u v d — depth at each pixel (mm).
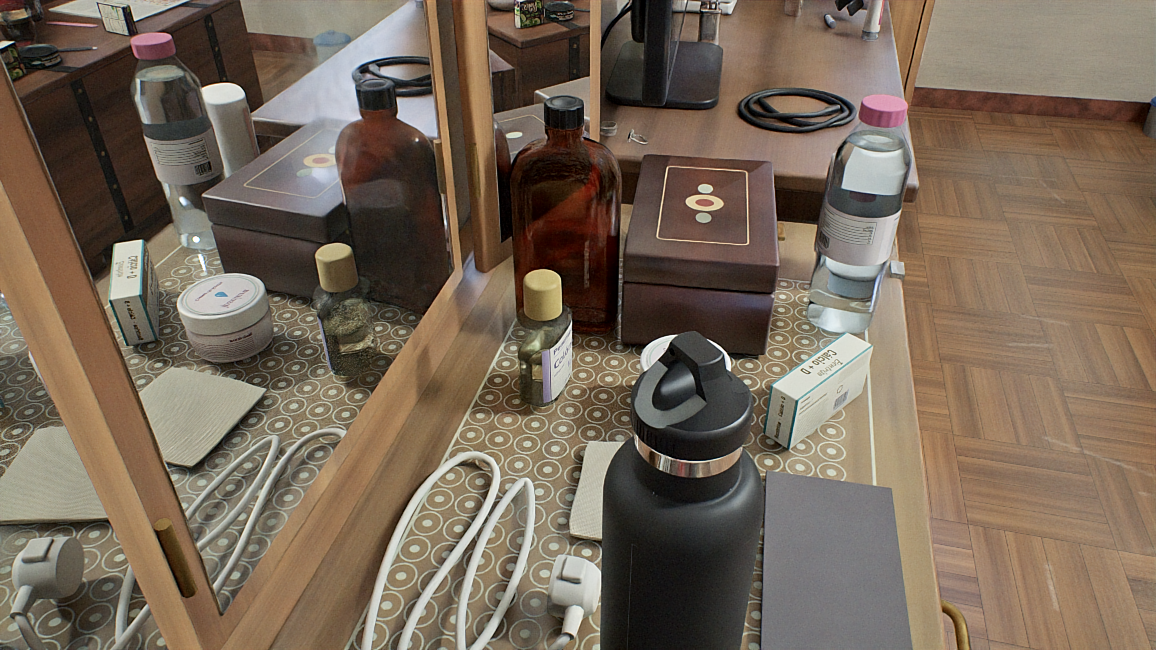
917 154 2839
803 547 590
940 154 2839
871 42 1335
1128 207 2542
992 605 1433
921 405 1834
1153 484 1656
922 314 2104
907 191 953
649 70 959
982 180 2686
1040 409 1825
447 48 761
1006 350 1989
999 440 1749
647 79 965
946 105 3145
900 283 872
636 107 1127
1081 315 2102
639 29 1020
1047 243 2377
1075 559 1511
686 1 1240
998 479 1662
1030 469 1684
